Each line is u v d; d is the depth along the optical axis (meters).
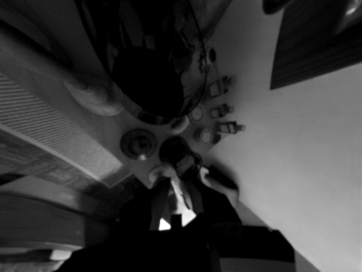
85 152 0.827
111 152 0.226
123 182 1.044
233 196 0.628
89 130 0.198
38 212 0.633
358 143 0.229
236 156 0.549
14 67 0.157
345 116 0.218
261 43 0.241
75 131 0.772
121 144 0.205
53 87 0.170
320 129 0.247
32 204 0.634
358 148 0.233
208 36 0.134
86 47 0.177
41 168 0.755
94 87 0.149
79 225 0.729
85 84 0.132
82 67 0.178
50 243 0.611
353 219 0.323
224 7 0.106
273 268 0.065
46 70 0.089
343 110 0.215
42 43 0.161
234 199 0.637
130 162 0.252
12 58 0.079
